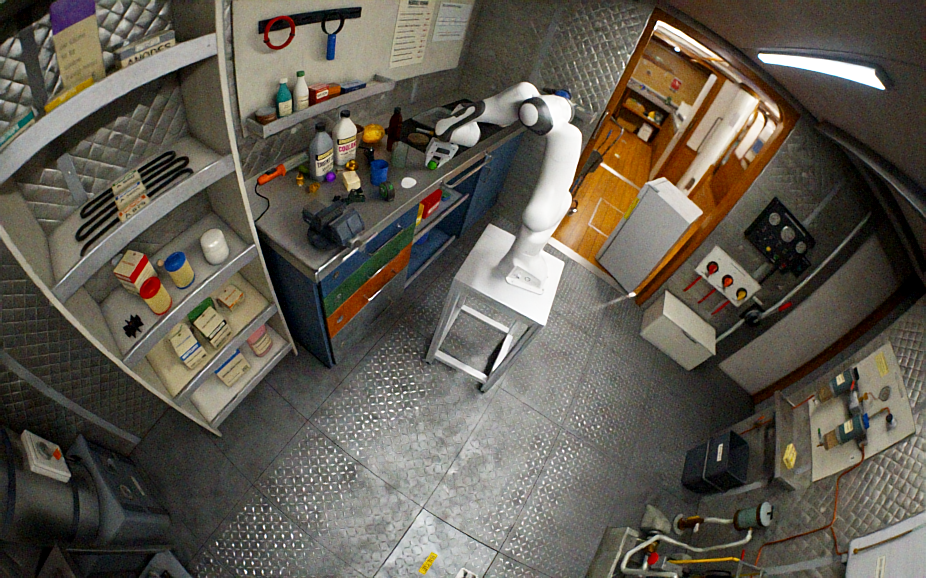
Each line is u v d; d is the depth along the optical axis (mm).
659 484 1695
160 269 869
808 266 1427
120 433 968
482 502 1478
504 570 1284
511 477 1584
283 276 1176
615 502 1589
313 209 998
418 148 1521
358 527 1276
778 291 1700
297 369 1644
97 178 538
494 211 2789
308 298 1161
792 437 1166
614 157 4418
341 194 1213
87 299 608
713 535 1319
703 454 1673
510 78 1943
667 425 1966
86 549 365
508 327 2133
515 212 2681
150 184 611
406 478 1472
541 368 2013
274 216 1074
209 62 507
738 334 2114
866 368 794
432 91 1938
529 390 1907
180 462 1163
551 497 1555
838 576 362
